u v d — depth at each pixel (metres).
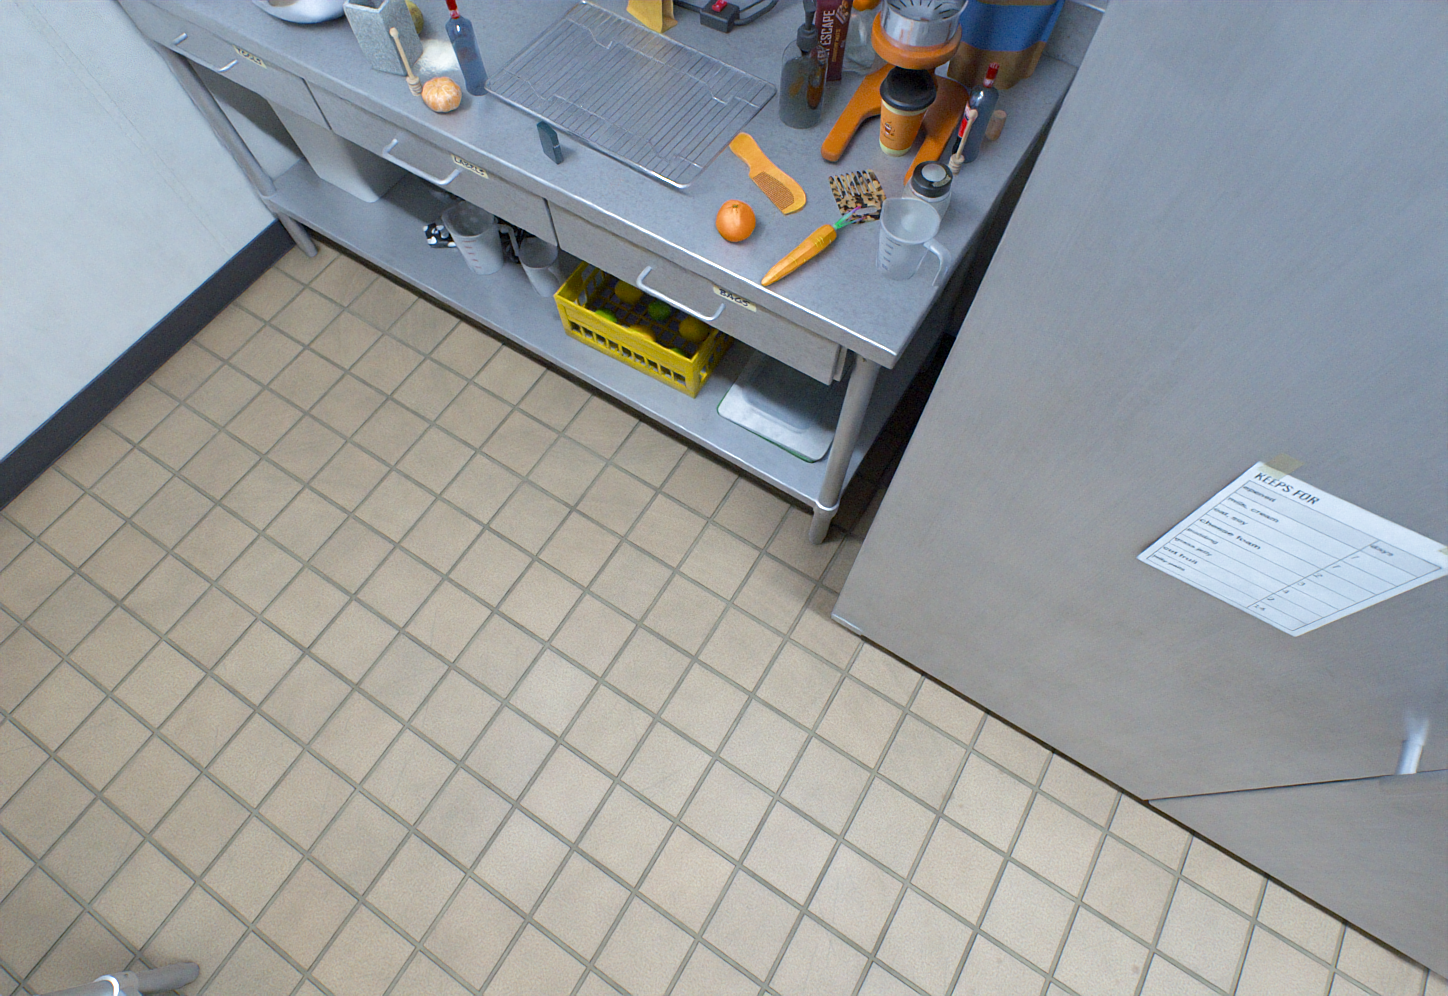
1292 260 0.509
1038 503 0.893
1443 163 0.422
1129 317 0.616
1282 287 0.527
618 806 1.645
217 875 1.594
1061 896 1.568
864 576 1.371
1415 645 0.736
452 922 1.555
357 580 1.863
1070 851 1.603
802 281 1.113
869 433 1.754
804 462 1.723
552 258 1.900
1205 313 0.576
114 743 1.706
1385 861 1.136
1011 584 1.089
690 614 1.822
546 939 1.542
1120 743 1.335
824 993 1.500
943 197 1.083
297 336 2.169
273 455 2.009
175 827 1.633
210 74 1.879
